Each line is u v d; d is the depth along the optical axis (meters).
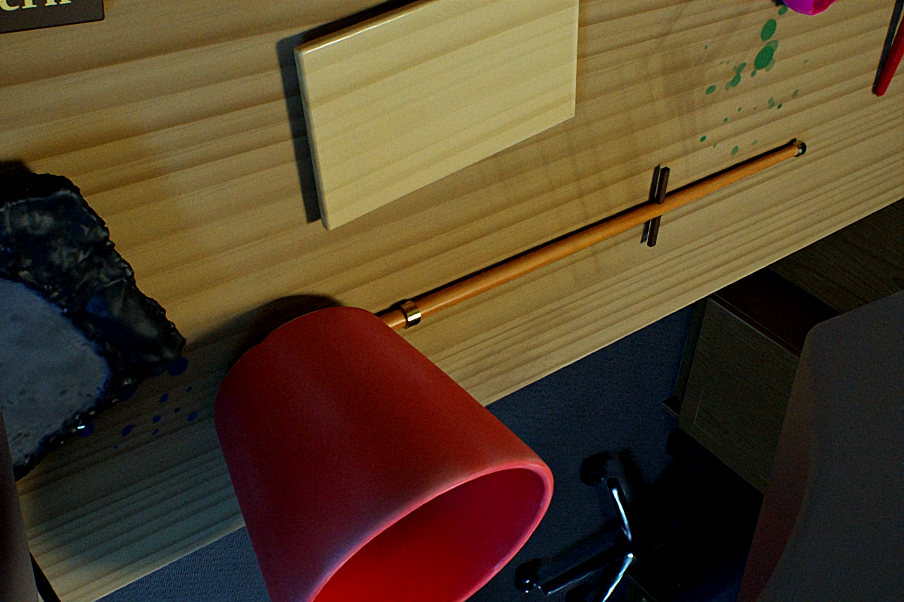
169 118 0.321
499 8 0.367
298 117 0.351
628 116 0.458
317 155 0.353
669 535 2.849
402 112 0.365
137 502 0.401
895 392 0.051
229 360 0.391
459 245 0.435
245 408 0.365
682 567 3.057
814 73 0.532
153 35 0.303
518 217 0.449
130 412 0.375
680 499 3.015
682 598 2.305
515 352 0.502
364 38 0.339
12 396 0.320
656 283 0.547
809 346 0.056
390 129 0.366
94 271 0.312
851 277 2.172
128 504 0.399
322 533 0.324
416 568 0.409
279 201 0.365
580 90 0.430
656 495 2.899
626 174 0.480
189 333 0.372
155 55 0.307
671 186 0.508
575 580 2.616
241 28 0.320
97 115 0.306
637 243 0.516
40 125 0.297
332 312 0.384
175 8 0.303
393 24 0.343
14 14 0.273
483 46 0.372
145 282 0.348
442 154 0.388
